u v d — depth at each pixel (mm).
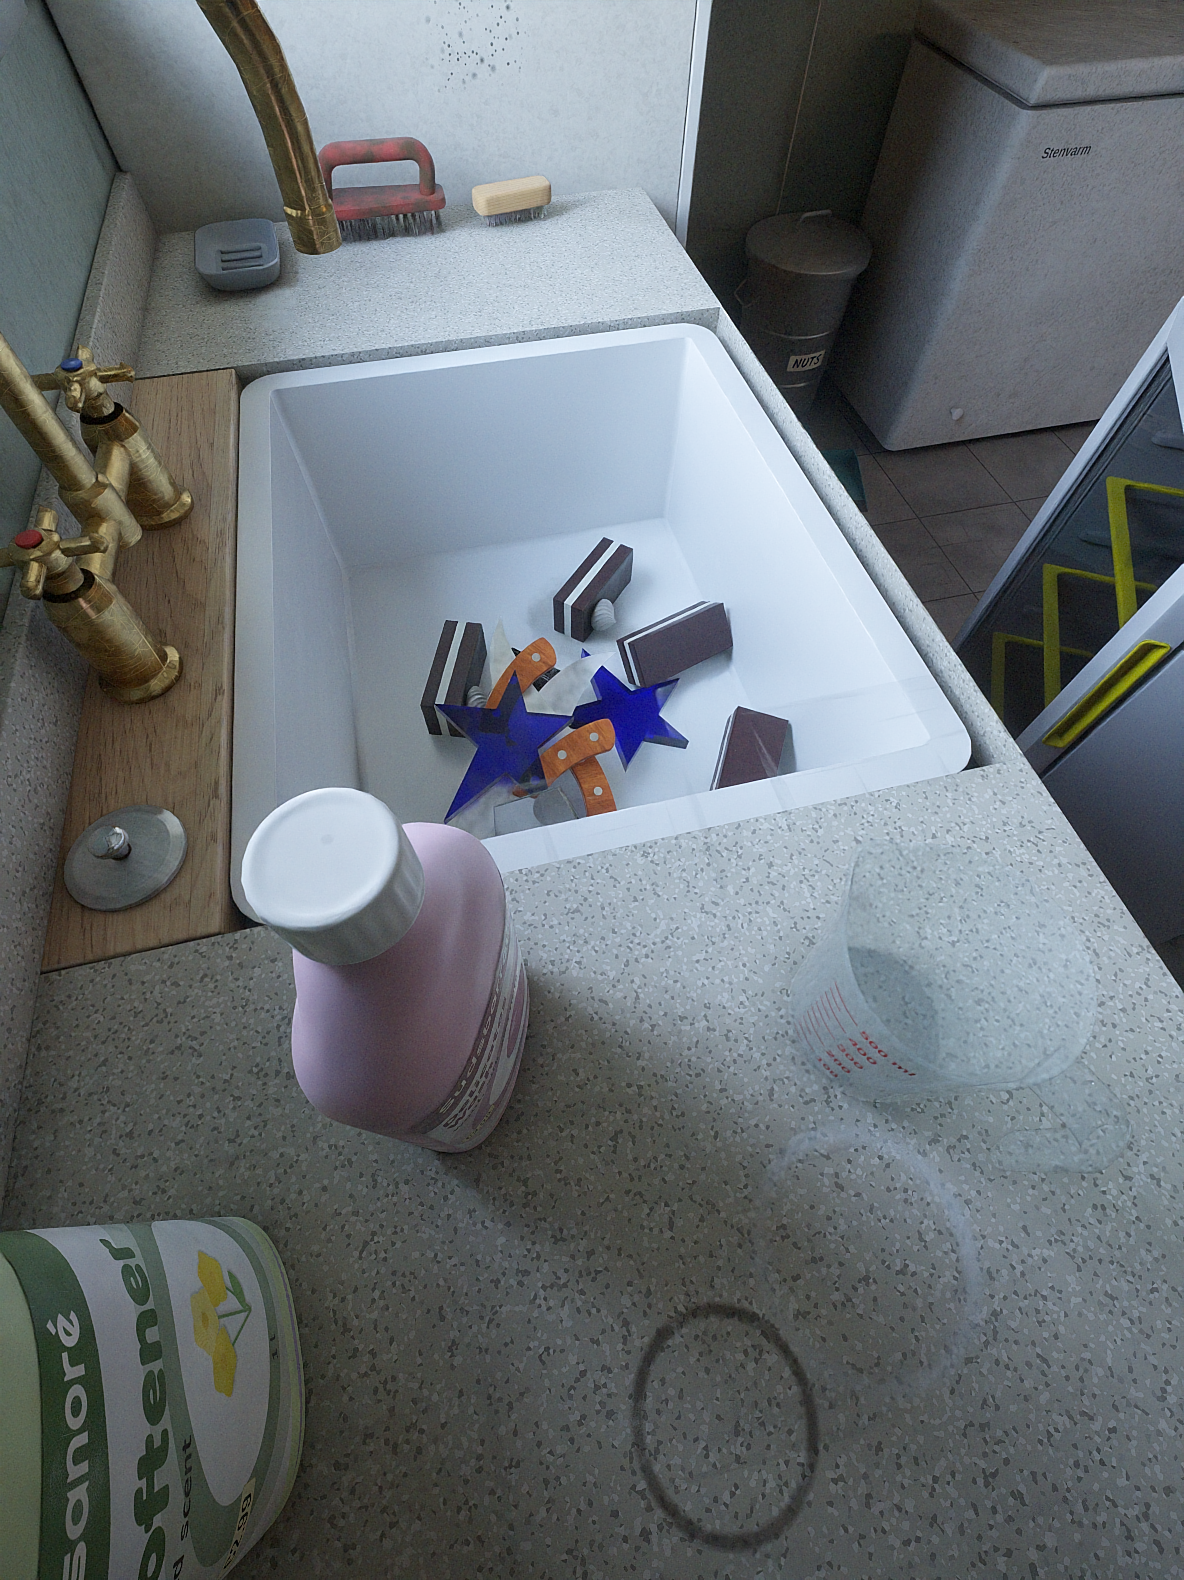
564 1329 301
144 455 523
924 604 1774
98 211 712
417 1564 264
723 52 1655
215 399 655
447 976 203
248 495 599
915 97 1657
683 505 854
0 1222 320
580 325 729
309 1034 191
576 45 792
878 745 537
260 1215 322
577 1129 340
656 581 871
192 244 815
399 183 857
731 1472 278
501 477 821
